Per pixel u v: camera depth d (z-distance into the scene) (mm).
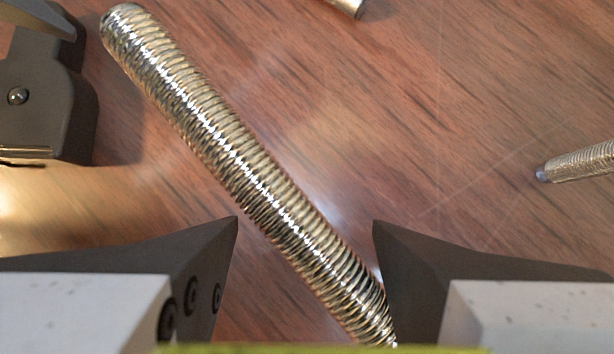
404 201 245
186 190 252
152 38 99
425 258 72
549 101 255
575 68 259
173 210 249
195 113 98
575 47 262
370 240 241
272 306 235
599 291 57
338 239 104
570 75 259
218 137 98
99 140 260
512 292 56
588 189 243
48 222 250
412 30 269
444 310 61
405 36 268
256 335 232
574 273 67
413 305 76
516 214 241
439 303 63
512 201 243
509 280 63
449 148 251
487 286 57
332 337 231
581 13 267
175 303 59
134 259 65
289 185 102
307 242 98
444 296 61
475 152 250
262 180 99
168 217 248
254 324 234
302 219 100
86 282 53
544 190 244
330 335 231
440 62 264
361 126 256
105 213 250
